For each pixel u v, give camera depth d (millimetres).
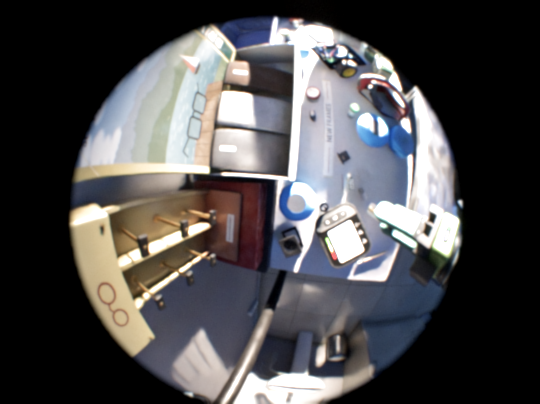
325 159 338
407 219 129
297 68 211
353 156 318
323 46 184
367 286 1157
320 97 305
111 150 86
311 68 285
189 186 410
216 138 259
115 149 91
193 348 427
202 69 163
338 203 352
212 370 558
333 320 1324
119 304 75
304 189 321
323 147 335
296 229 391
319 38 231
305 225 385
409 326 812
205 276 542
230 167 283
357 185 330
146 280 182
